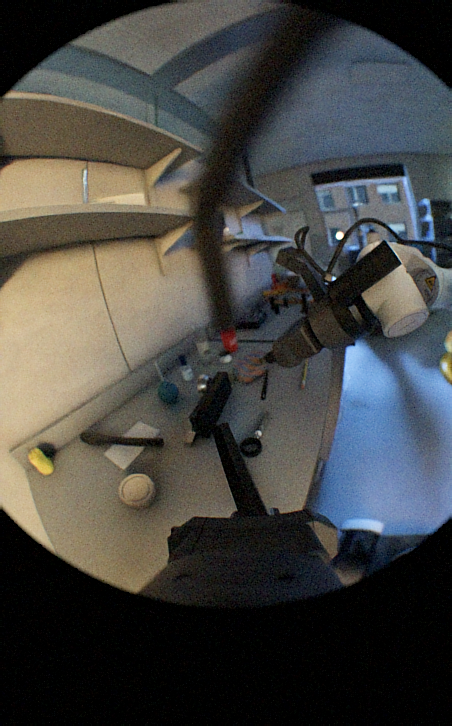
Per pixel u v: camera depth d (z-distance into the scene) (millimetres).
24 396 224
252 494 126
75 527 82
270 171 3037
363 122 1283
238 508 112
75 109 163
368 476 575
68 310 360
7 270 219
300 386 405
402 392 1028
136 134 339
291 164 2761
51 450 223
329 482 648
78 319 383
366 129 1415
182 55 343
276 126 1609
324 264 2807
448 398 696
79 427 310
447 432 490
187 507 164
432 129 840
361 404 1126
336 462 759
